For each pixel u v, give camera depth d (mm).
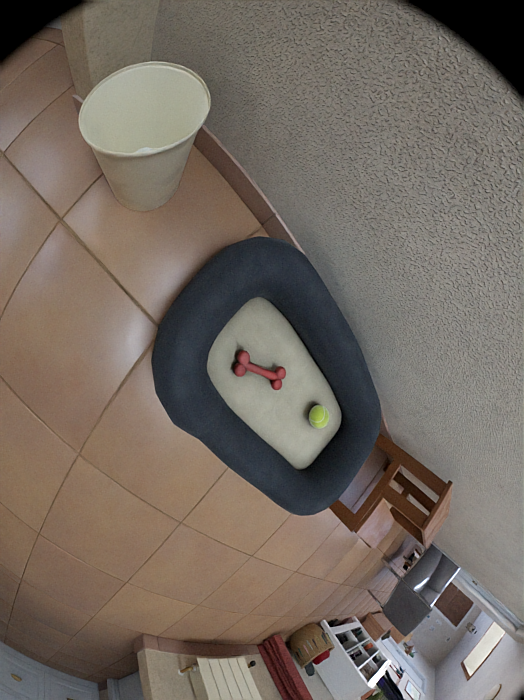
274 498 682
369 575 1710
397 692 1135
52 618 611
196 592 857
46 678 554
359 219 328
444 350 365
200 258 529
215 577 866
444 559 1423
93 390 514
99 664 825
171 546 733
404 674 1744
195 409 442
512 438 274
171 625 884
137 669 962
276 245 417
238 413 626
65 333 449
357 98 141
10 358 393
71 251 400
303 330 572
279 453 717
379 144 184
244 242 419
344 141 219
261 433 674
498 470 359
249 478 653
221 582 891
